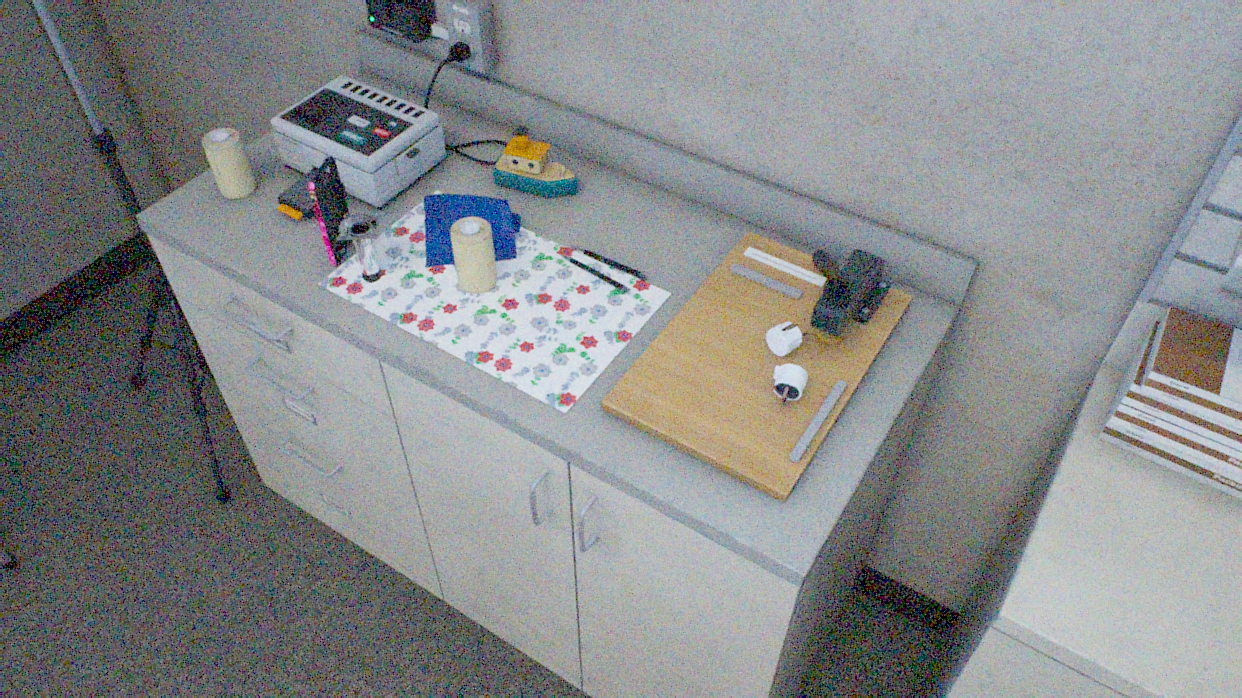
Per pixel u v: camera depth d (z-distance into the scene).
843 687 1.881
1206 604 1.065
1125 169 1.148
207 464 2.252
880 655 1.927
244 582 2.039
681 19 1.371
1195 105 1.059
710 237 1.498
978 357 1.454
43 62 2.263
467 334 1.349
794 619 1.212
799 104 1.349
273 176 1.606
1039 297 1.327
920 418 1.605
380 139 1.510
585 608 1.518
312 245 1.484
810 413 1.225
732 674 1.368
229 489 2.203
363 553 2.088
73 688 1.879
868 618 1.983
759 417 1.221
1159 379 1.110
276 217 1.531
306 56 1.939
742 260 1.428
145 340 2.229
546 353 1.324
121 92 2.464
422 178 1.602
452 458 1.442
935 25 1.168
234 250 1.476
